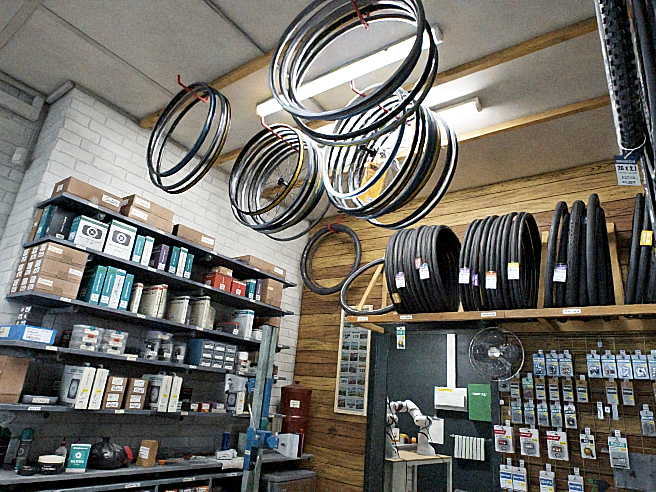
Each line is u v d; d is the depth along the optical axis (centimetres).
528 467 259.5
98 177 265.9
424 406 558.0
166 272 258.3
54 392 220.4
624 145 113.2
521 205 315.2
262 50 223.8
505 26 195.9
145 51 231.5
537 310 236.8
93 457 216.7
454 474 509.9
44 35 225.8
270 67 170.3
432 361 571.3
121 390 227.4
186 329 274.7
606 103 231.1
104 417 250.0
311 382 374.9
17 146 262.5
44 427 224.2
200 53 229.6
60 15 212.0
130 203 252.7
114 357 225.9
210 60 234.0
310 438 357.0
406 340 603.4
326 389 363.5
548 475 244.7
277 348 332.9
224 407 282.0
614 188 281.5
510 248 242.3
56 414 229.7
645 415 225.6
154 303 250.4
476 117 260.1
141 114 287.9
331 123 271.8
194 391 302.4
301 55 181.6
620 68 98.4
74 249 216.5
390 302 354.2
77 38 226.2
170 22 211.0
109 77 254.3
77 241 219.1
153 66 242.2
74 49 234.2
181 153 320.1
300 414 340.3
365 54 220.2
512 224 252.0
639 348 246.1
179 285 281.5
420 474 533.0
